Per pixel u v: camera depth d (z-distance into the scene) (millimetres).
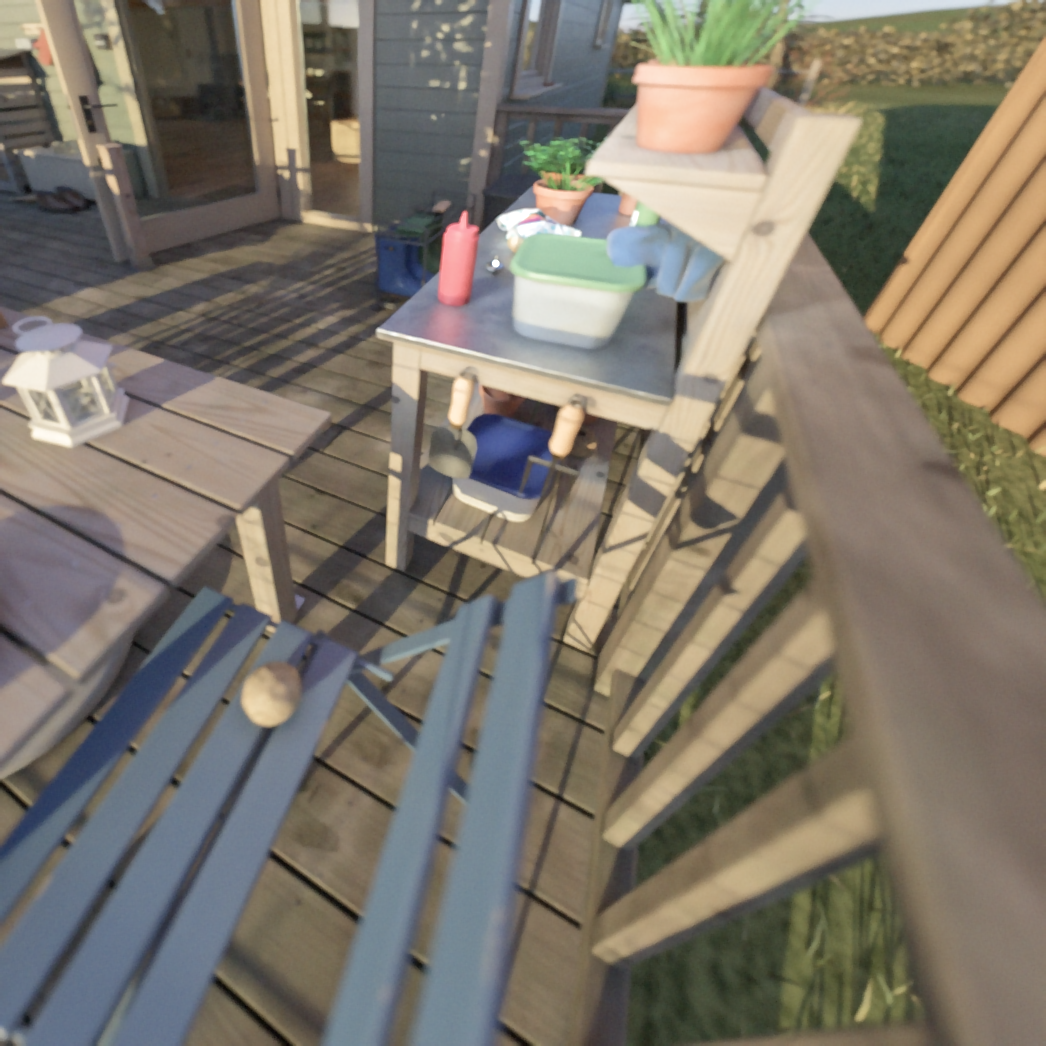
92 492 637
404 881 345
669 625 791
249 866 482
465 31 2487
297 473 1454
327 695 608
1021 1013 165
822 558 321
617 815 677
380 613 1097
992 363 1728
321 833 792
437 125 2777
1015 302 1697
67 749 886
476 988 259
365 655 698
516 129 3157
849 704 258
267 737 594
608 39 5710
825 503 349
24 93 4085
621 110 2383
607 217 1347
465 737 901
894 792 216
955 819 207
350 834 791
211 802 523
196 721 585
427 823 365
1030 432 1630
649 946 529
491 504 1036
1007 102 1751
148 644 1041
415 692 964
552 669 999
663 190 556
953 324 1896
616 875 677
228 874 477
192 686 617
